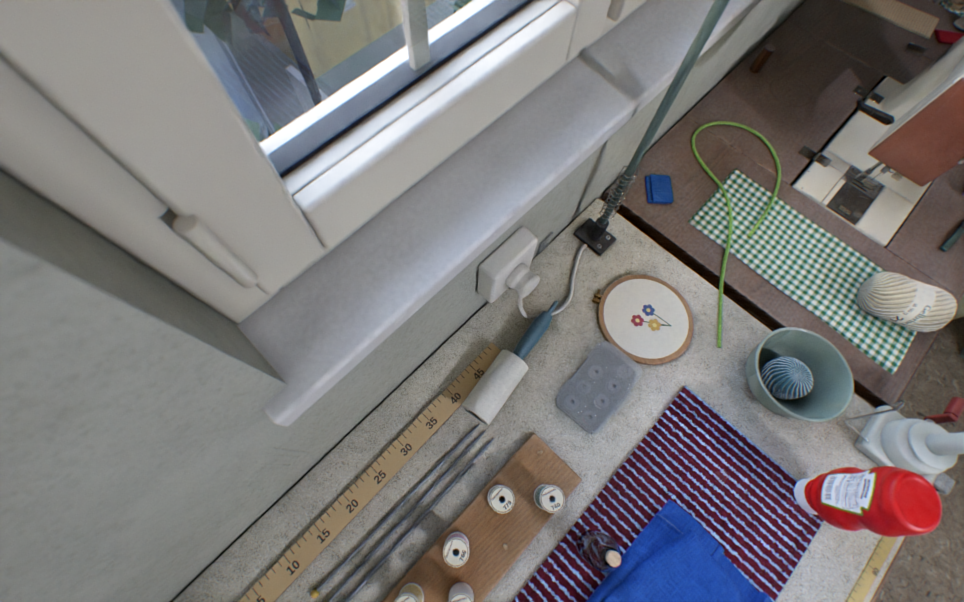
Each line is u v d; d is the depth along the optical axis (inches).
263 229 11.96
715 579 21.23
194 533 17.73
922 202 30.85
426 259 16.61
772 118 33.45
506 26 15.69
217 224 10.70
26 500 9.28
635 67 20.49
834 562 22.52
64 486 9.88
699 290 28.03
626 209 30.43
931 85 30.86
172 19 7.20
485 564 21.86
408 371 25.19
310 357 15.14
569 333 26.81
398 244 16.82
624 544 22.52
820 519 23.12
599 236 28.32
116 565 14.51
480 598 21.33
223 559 22.08
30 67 6.33
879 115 27.76
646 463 23.99
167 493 13.71
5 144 7.39
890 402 25.61
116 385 8.94
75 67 6.70
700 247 29.19
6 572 10.45
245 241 11.77
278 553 22.22
